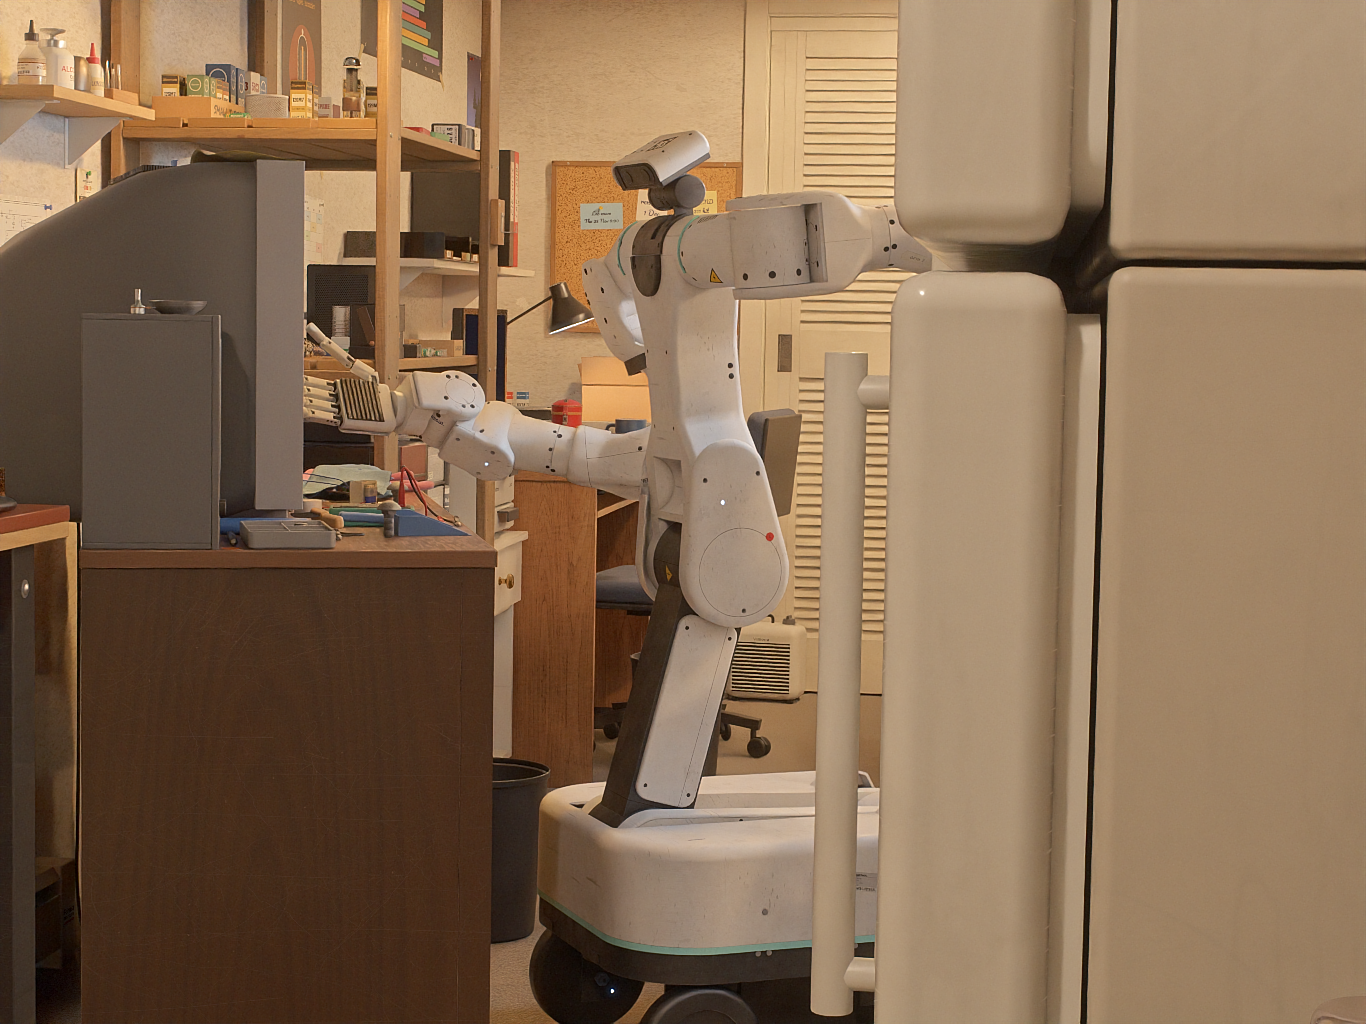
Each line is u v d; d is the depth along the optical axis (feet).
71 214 10.671
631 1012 12.957
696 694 11.719
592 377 23.451
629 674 21.890
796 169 23.933
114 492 9.796
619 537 21.812
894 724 2.460
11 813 9.250
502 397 21.461
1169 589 2.405
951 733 2.444
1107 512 2.415
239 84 15.218
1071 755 2.469
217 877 9.977
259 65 16.666
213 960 10.000
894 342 2.445
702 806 12.186
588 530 18.973
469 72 23.290
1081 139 2.424
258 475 10.669
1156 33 2.368
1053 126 2.393
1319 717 2.394
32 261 10.688
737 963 11.181
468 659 10.095
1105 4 2.411
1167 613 2.407
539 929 14.693
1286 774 2.403
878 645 24.166
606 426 21.104
